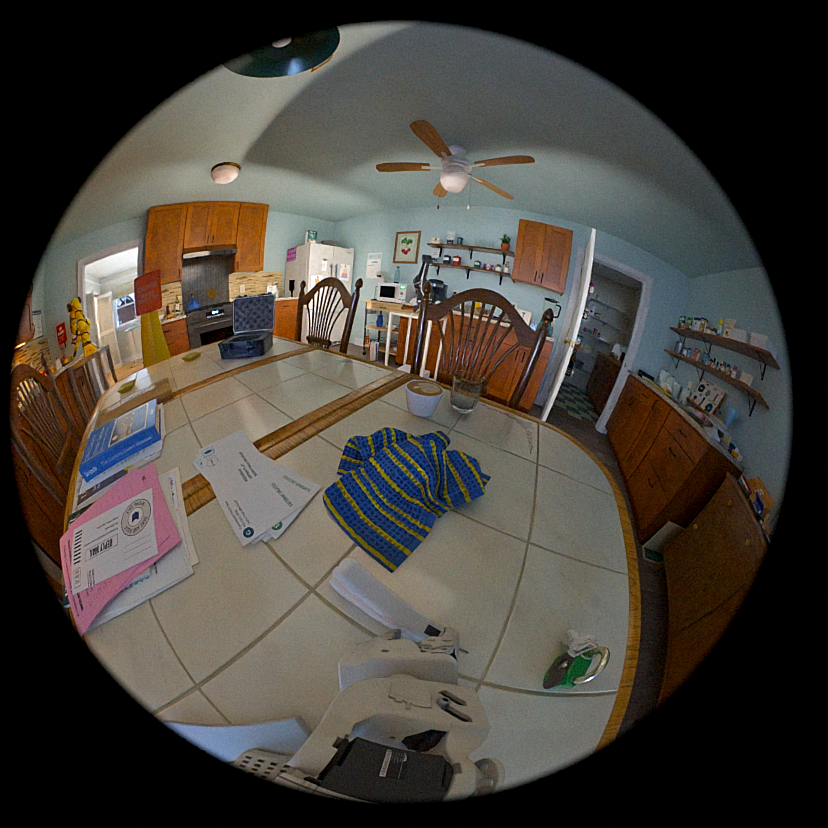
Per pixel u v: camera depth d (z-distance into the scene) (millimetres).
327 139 759
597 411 2692
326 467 339
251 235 1941
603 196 691
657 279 1029
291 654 106
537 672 88
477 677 99
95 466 132
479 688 87
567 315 1959
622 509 276
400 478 300
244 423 402
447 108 416
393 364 3157
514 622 150
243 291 2498
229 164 669
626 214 698
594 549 216
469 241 2230
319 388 578
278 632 122
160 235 901
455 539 253
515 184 1174
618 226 950
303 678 86
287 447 364
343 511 264
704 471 401
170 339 1512
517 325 649
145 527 136
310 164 1107
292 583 175
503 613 162
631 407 1488
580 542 233
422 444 332
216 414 411
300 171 1203
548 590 178
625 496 1191
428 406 482
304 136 659
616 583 154
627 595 129
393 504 291
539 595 174
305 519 252
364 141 844
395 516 274
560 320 2045
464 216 2088
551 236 1474
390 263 2957
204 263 1771
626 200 538
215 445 320
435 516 260
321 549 220
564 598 162
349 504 271
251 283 2549
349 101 359
